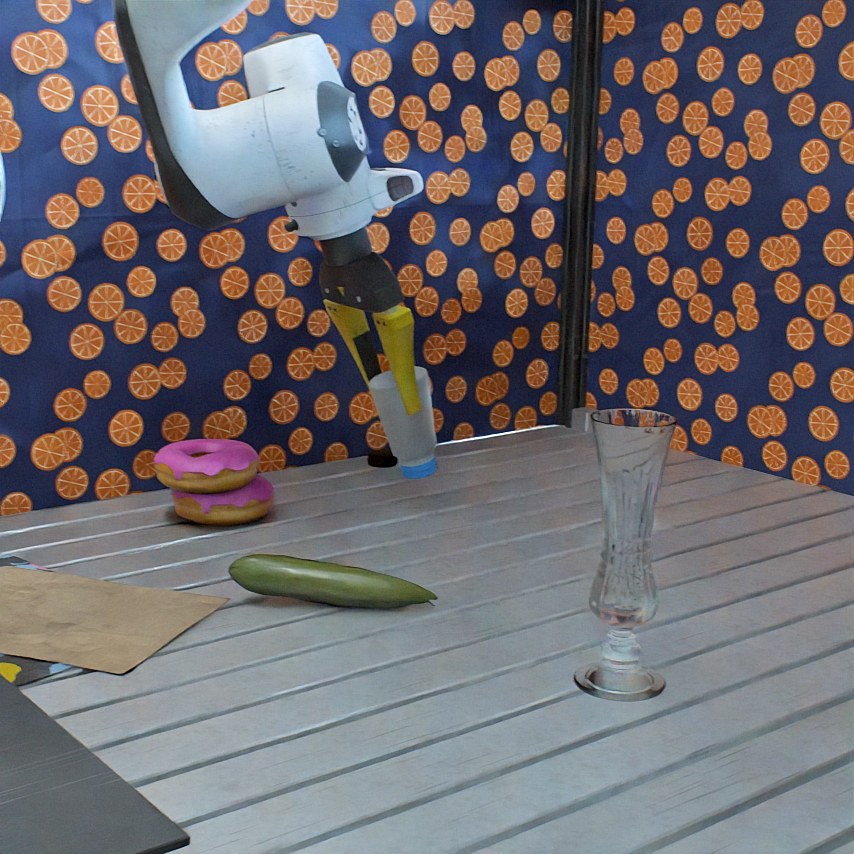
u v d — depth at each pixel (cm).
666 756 88.7
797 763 88.1
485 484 155.1
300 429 159.2
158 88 108.6
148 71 107.0
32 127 132.9
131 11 102.7
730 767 87.4
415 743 90.1
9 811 72.9
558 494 150.4
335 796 82.7
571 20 173.1
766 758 88.7
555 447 172.0
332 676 100.4
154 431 147.4
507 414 179.1
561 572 124.4
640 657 105.0
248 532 134.6
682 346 169.0
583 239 178.5
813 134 150.3
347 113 117.1
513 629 110.9
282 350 155.6
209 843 77.1
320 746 89.2
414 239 164.2
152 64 106.2
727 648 107.2
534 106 172.0
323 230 128.2
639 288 173.5
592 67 173.7
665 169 167.7
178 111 111.5
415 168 162.3
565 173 177.3
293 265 154.3
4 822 71.8
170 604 113.9
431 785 84.3
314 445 160.8
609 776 85.9
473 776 85.6
